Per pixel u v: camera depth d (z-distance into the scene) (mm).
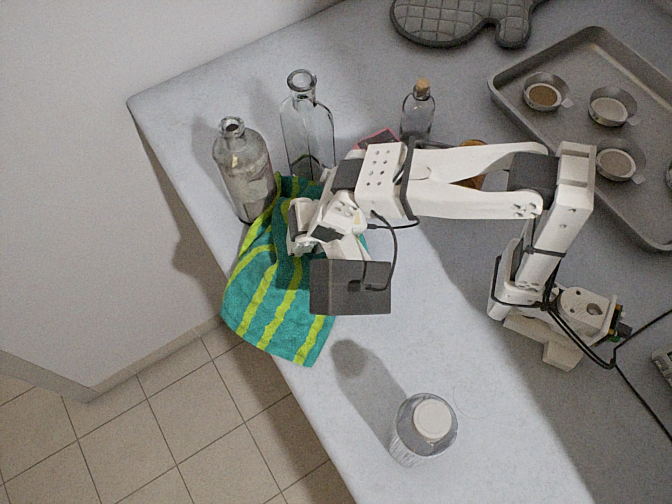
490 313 519
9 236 790
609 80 702
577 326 487
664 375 518
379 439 503
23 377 1119
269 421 1366
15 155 686
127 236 947
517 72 695
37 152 702
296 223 467
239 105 699
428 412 364
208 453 1334
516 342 543
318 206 444
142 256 1021
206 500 1285
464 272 581
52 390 1236
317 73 722
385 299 440
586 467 488
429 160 382
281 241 559
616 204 615
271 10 732
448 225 608
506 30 716
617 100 681
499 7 734
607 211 598
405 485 484
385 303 440
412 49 738
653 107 680
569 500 475
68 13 582
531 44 737
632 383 521
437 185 370
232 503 1280
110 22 617
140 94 712
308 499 1281
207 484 1301
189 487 1299
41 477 1317
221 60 737
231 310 561
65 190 781
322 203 426
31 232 809
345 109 691
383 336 550
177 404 1392
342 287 414
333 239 441
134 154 801
